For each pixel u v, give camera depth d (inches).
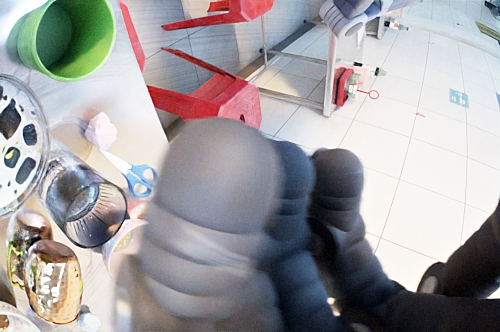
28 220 10.79
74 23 9.67
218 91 38.16
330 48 44.08
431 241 33.84
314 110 57.28
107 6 7.90
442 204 37.85
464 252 2.22
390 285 2.37
